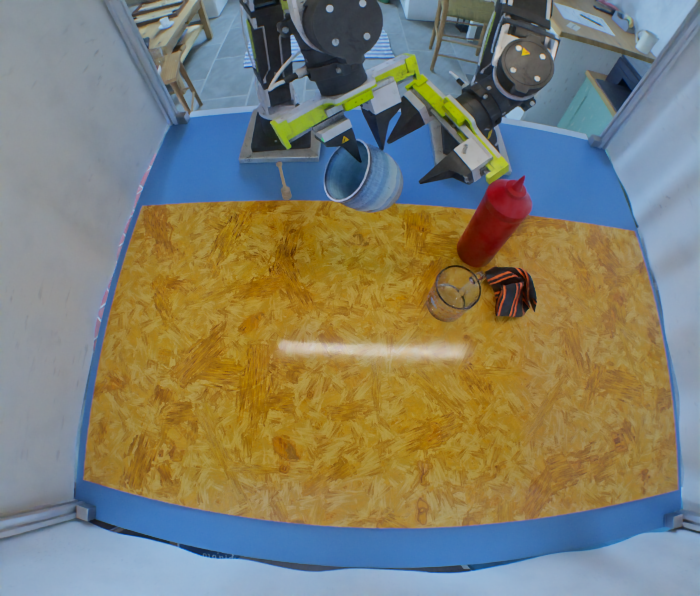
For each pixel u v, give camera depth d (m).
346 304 0.629
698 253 0.497
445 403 0.562
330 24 0.214
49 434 0.479
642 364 0.563
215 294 0.644
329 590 0.401
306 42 0.251
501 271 0.599
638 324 0.593
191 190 0.739
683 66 0.449
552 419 0.541
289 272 0.655
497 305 0.589
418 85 0.406
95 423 0.559
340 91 0.315
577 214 0.693
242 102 1.912
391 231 0.680
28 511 0.382
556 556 0.442
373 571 0.461
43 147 0.435
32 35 0.345
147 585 0.339
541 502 0.491
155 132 0.776
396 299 0.630
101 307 1.453
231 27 2.327
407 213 0.694
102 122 0.577
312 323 0.619
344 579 0.433
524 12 0.312
